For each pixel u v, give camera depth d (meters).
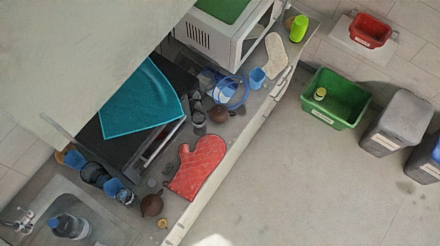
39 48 0.656
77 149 1.478
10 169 1.306
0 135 1.163
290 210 2.307
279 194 2.342
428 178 2.252
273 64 1.637
